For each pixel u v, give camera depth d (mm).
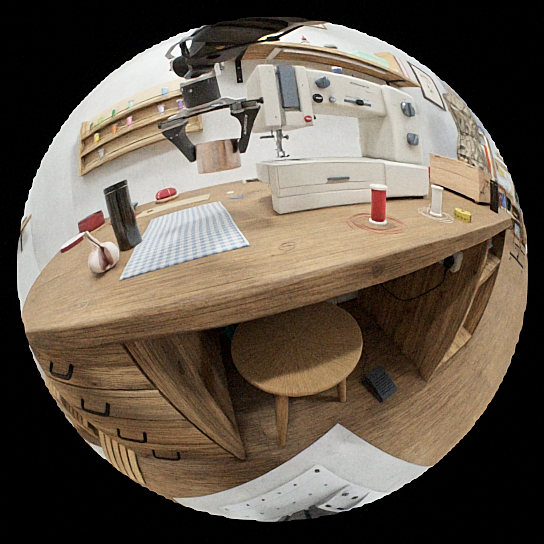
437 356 662
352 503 113
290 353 493
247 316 212
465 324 807
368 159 412
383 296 1023
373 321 1131
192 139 720
